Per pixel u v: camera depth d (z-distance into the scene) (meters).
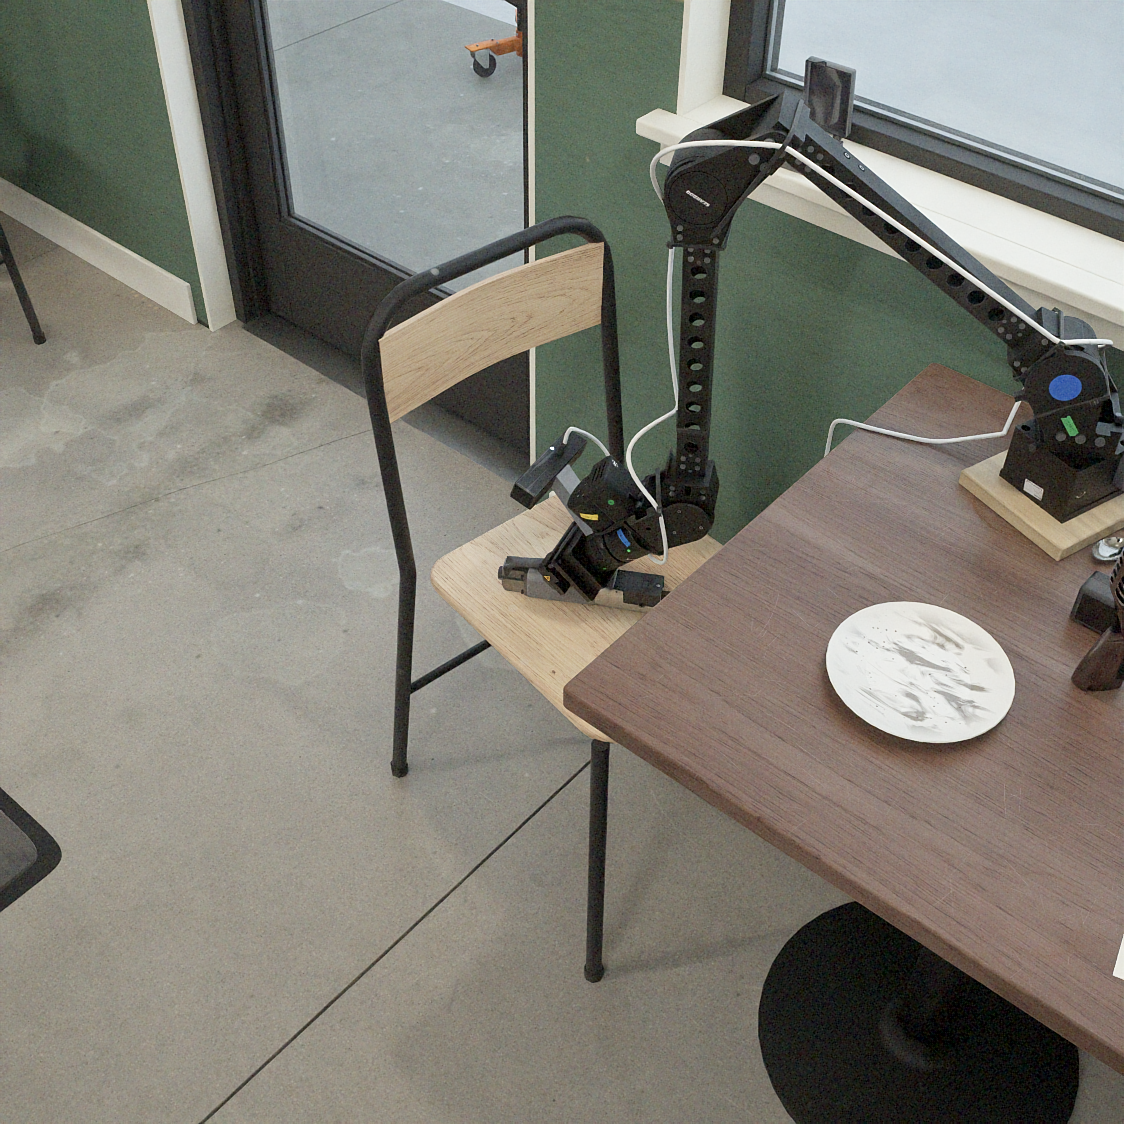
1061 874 1.067
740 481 2.051
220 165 2.669
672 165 1.218
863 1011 1.753
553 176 1.969
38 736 2.094
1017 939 1.025
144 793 2.018
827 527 1.366
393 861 1.938
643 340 2.028
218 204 2.745
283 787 2.031
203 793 2.020
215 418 2.687
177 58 2.510
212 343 2.877
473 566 1.729
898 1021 1.711
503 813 2.002
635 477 1.461
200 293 2.858
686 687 1.208
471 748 2.090
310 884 1.908
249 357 2.840
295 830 1.974
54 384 2.766
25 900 1.880
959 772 1.141
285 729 2.112
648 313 1.990
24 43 2.796
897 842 1.089
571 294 1.693
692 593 1.295
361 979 1.801
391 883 1.911
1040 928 1.032
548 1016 1.765
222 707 2.143
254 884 1.906
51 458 2.591
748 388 1.936
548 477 1.547
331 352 2.846
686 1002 1.782
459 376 1.652
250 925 1.858
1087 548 1.348
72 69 2.720
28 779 2.033
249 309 2.916
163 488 2.530
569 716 1.557
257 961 1.818
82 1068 1.701
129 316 2.951
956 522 1.374
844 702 1.176
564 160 1.936
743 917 1.877
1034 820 1.106
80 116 2.800
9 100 2.976
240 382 2.775
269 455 2.604
